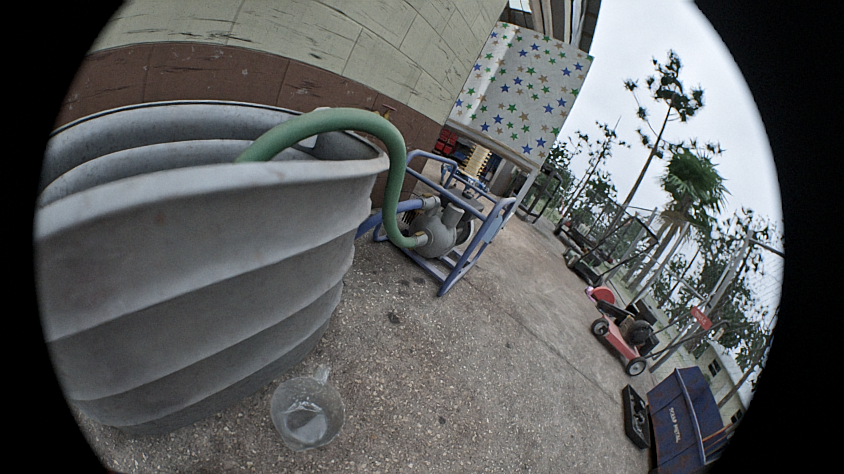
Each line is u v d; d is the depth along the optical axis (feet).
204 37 0.623
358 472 0.896
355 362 1.619
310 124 0.823
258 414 0.937
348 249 1.267
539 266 5.850
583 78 2.930
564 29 5.113
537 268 5.604
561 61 3.064
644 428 1.444
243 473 0.557
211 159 1.277
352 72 1.957
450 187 9.249
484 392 1.802
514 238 7.057
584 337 3.518
